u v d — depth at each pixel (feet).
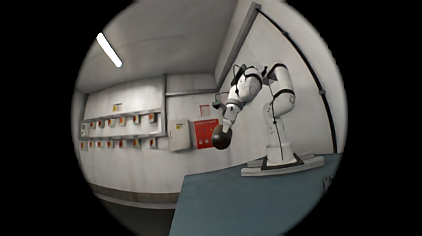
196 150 5.663
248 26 2.221
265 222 0.346
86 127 4.062
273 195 0.601
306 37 0.881
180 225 0.429
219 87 6.183
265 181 0.902
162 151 5.301
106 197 3.224
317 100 1.062
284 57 1.561
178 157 5.377
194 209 0.636
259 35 2.057
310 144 1.234
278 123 1.153
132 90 5.907
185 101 6.354
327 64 0.712
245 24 2.179
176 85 6.558
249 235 0.283
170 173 5.033
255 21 1.959
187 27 3.444
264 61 2.214
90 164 3.710
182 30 3.553
